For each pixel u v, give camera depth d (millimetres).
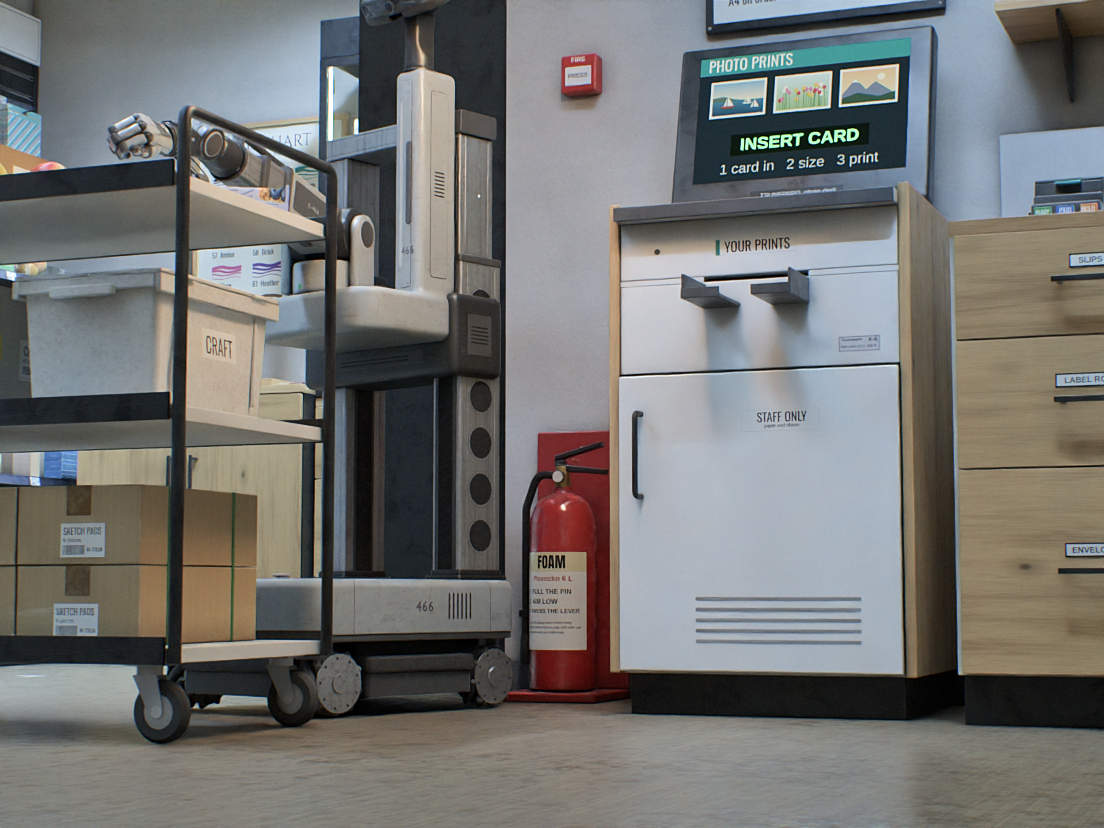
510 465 4428
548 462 4364
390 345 3982
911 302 3564
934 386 3749
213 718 3593
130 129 3314
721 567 3635
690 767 2585
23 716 3653
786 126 4051
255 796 2220
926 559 3612
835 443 3575
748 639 3603
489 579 3933
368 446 4192
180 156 3018
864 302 3595
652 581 3684
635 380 3733
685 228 3740
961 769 2554
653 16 4394
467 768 2572
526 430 4421
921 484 3592
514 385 4442
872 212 3605
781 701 3623
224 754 2795
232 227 3375
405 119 3916
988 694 3407
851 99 4016
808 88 4062
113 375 3124
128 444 3515
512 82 4512
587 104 4436
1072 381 3331
